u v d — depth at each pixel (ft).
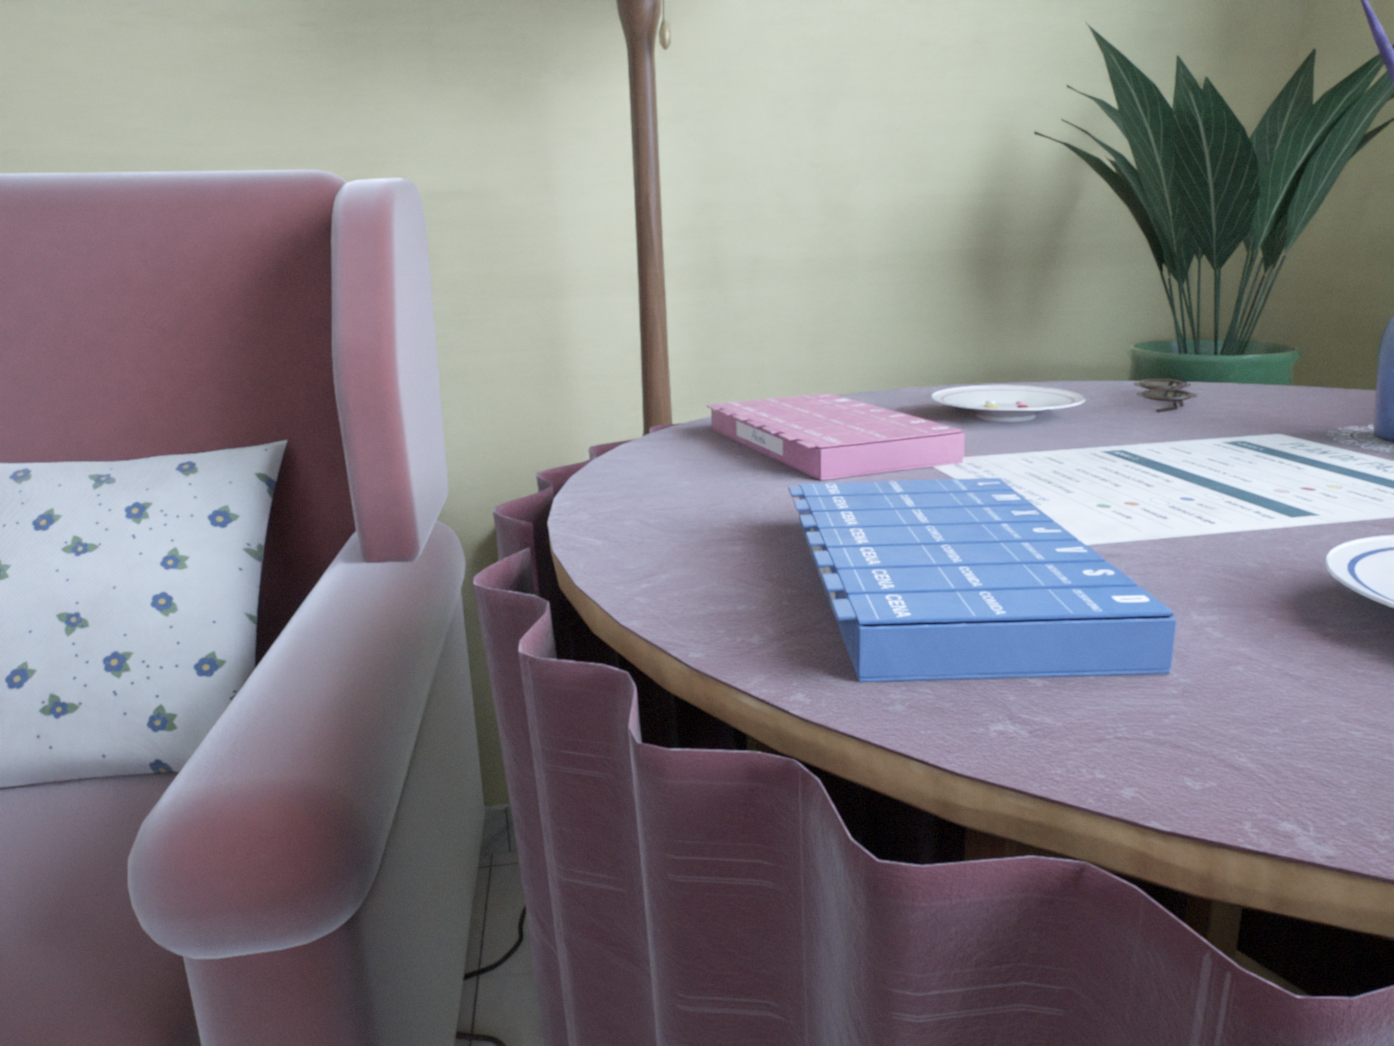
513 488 4.342
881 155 4.171
